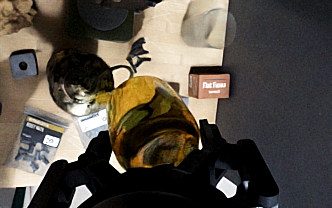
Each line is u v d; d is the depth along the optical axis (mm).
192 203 109
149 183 155
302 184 405
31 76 446
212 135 198
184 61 573
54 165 183
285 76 444
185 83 583
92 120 513
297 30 422
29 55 439
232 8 581
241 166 183
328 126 368
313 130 391
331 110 365
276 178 454
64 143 504
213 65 602
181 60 570
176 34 556
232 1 582
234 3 575
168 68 561
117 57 517
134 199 105
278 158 452
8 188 1350
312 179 389
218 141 185
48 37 463
